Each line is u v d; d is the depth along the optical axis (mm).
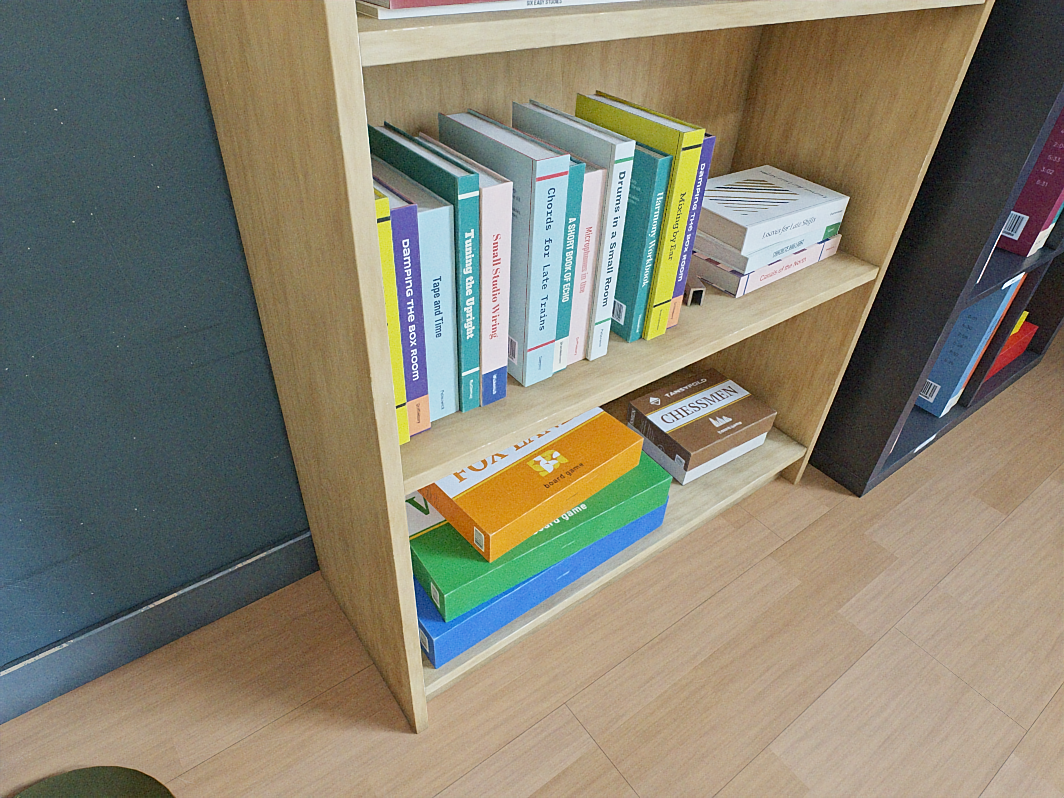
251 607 979
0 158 551
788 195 914
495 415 660
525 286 632
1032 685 930
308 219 488
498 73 757
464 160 590
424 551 812
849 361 1129
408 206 499
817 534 1135
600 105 708
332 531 828
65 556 776
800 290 890
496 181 553
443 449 619
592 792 800
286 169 490
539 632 967
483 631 844
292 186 492
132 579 850
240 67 496
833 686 919
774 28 959
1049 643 984
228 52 507
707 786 810
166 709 856
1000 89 826
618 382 712
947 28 788
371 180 415
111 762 802
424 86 713
